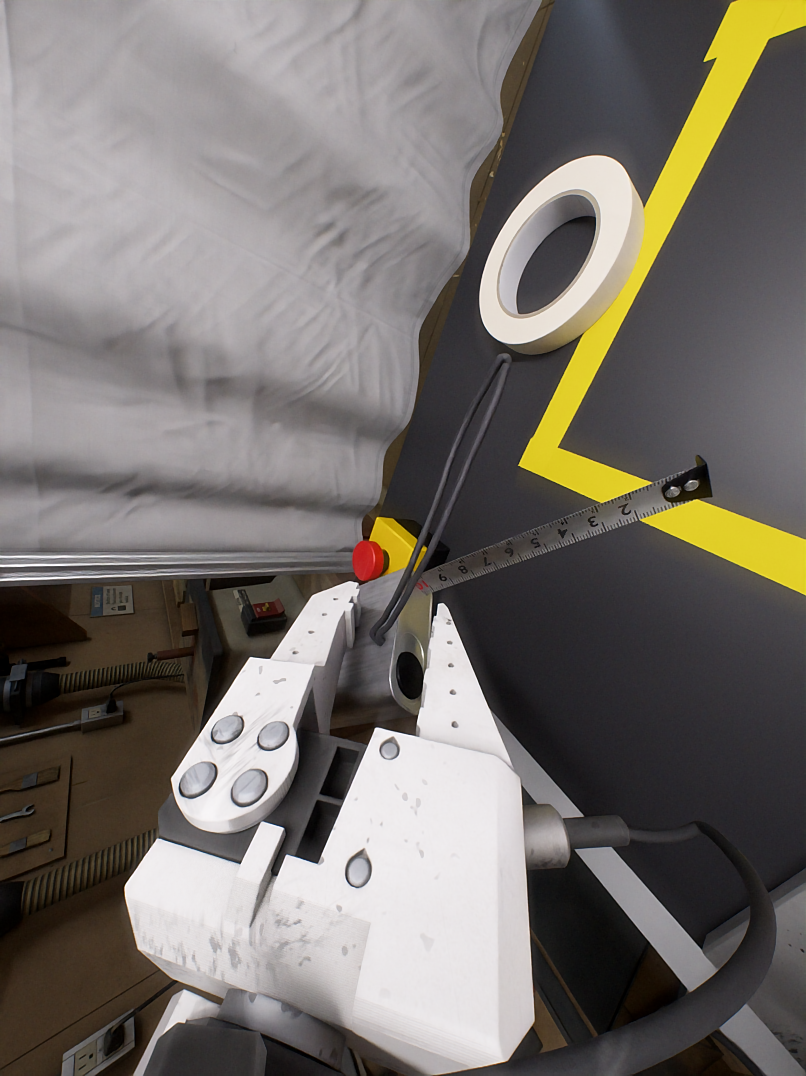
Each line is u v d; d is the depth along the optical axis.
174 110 0.228
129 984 0.758
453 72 0.284
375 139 0.279
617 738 0.249
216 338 0.284
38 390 0.260
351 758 0.081
